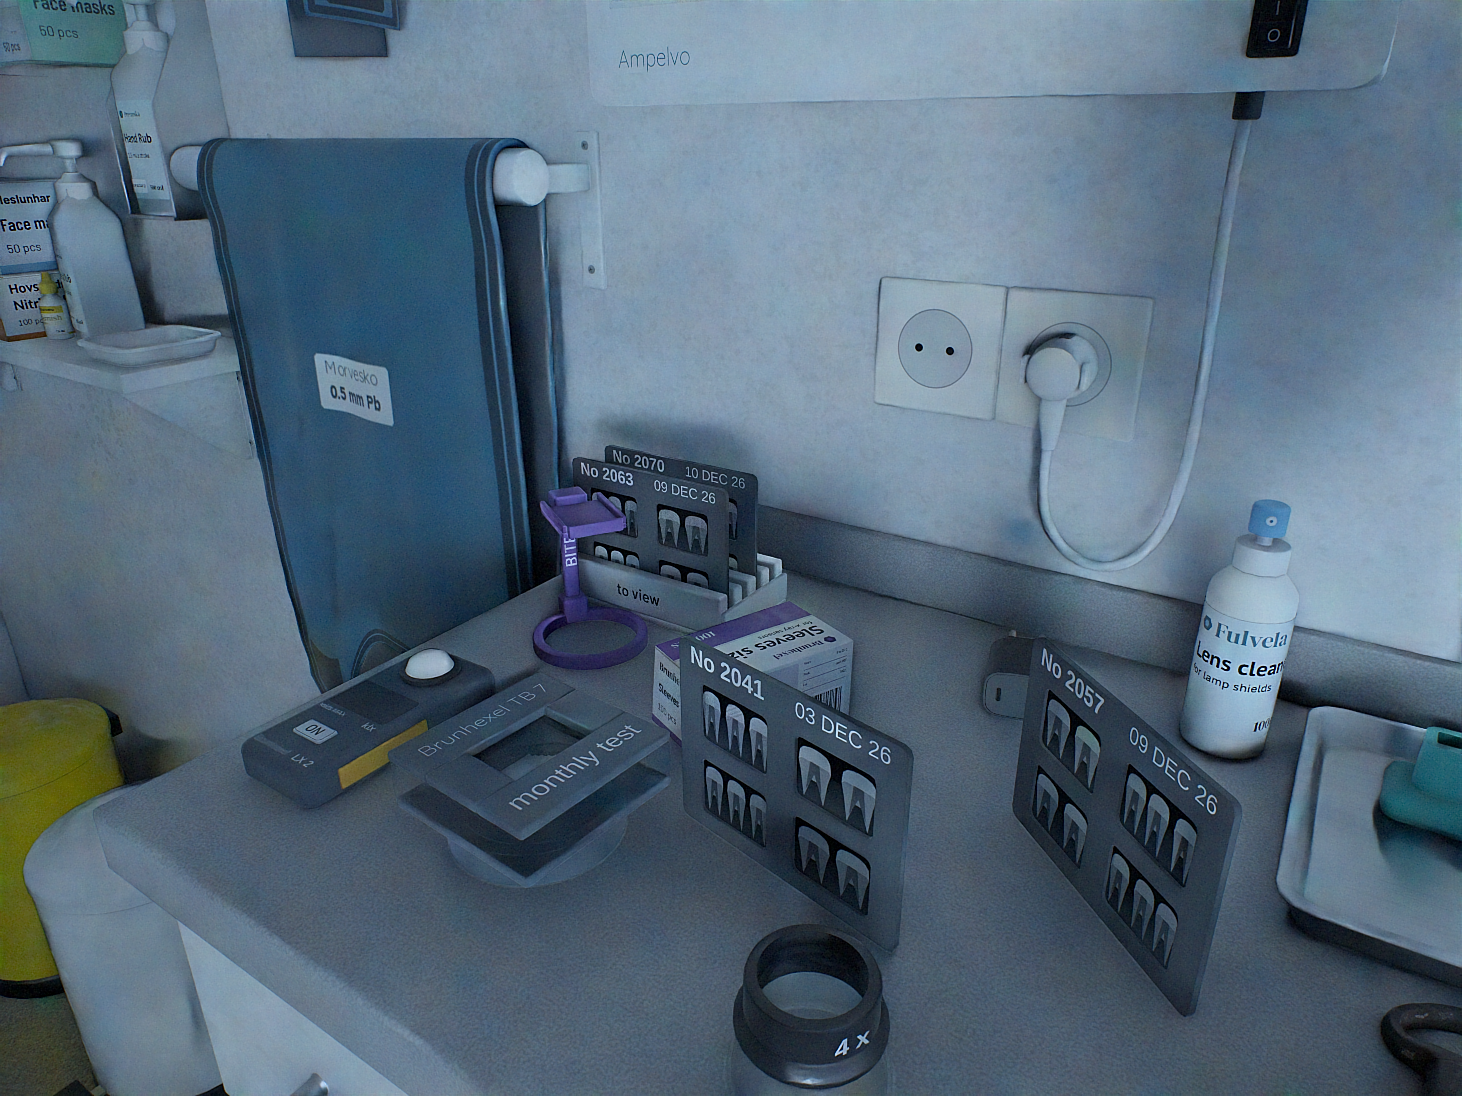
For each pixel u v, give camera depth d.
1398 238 0.485
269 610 1.251
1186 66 0.462
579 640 0.648
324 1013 0.402
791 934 0.349
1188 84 0.464
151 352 0.962
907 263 0.630
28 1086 1.355
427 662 0.553
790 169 0.655
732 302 0.714
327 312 0.823
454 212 0.701
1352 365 0.513
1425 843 0.458
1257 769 0.514
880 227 0.633
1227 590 0.496
